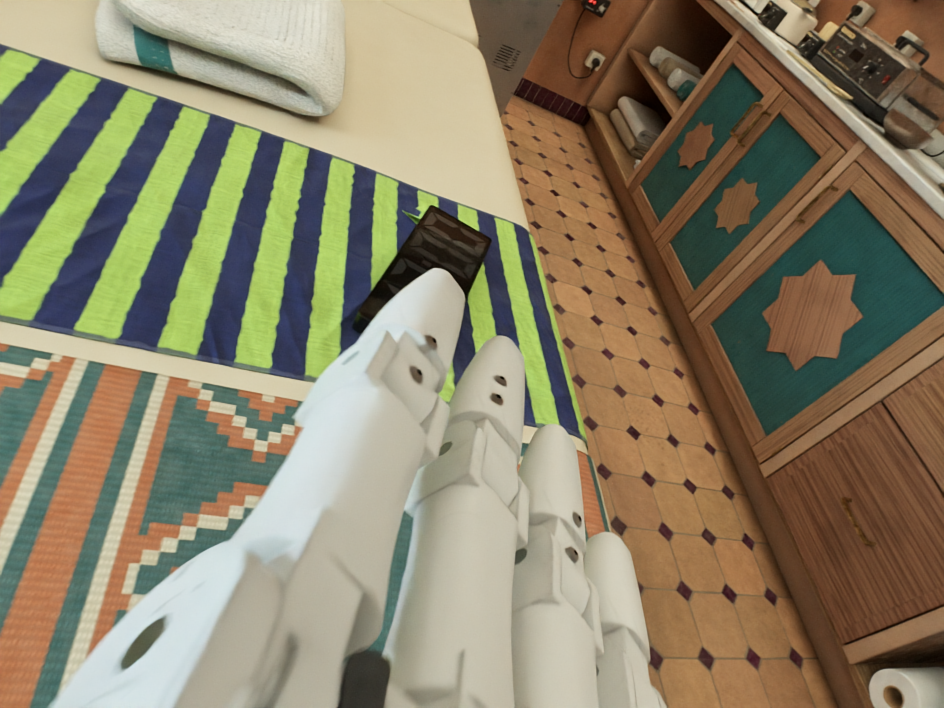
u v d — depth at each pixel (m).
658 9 2.756
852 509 1.389
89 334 0.348
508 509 0.080
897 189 1.470
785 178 1.810
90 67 0.510
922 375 1.317
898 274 1.427
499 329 0.531
